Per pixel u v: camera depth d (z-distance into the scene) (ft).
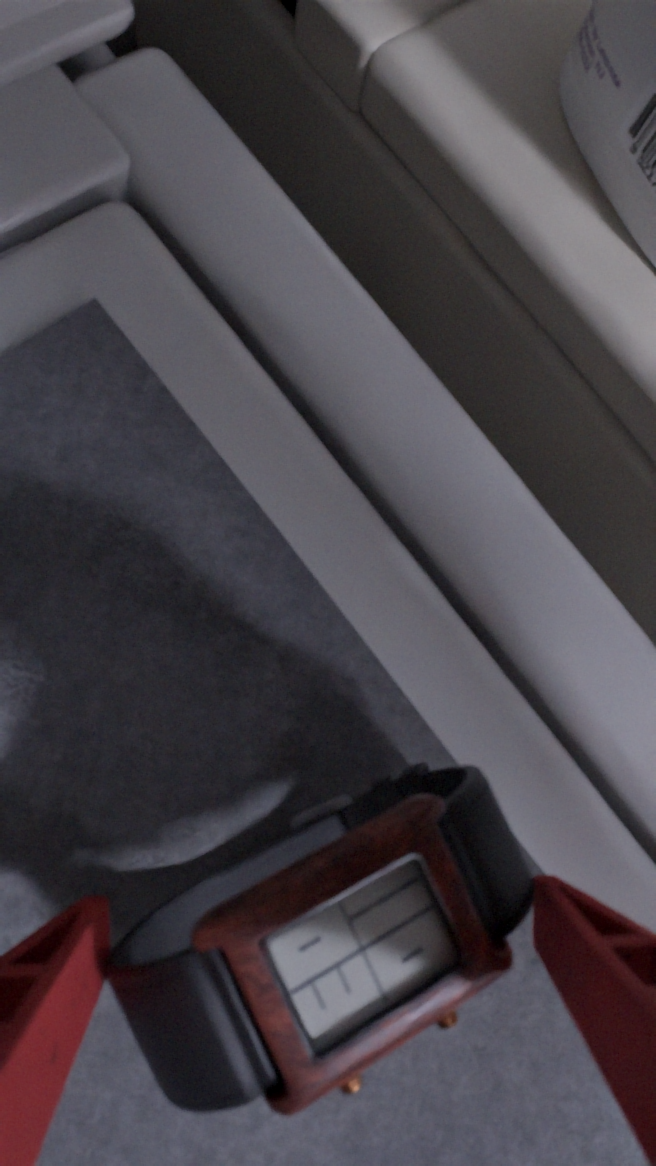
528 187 0.752
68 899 0.529
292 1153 0.518
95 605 0.577
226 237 0.682
